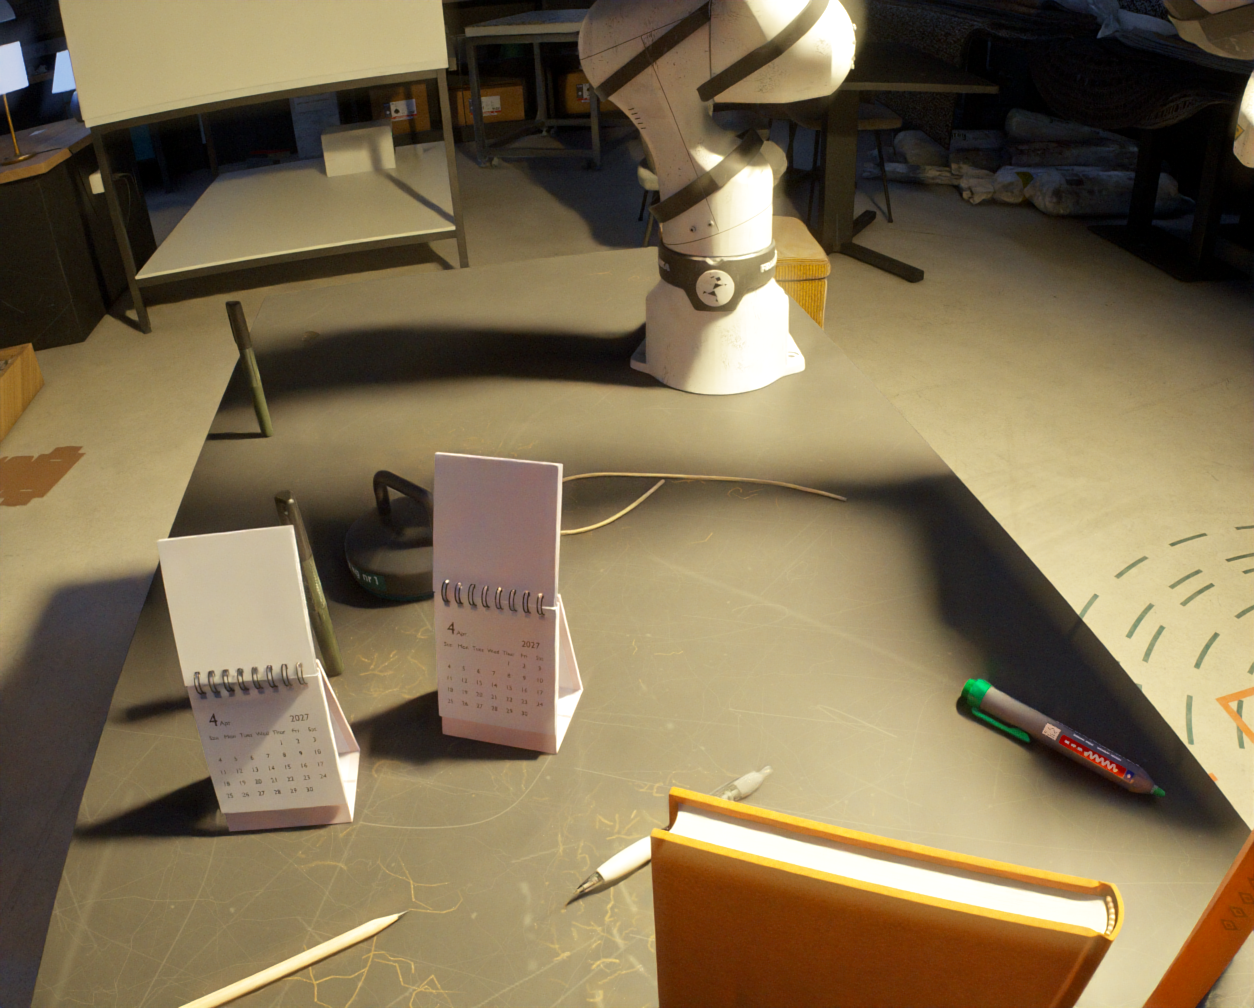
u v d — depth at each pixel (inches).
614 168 194.10
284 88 115.94
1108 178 157.44
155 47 108.52
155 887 19.02
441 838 20.27
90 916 18.26
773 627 25.77
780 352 38.07
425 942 18.05
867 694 23.45
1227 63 110.82
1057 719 22.25
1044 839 19.32
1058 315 120.29
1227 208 168.97
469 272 51.43
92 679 68.31
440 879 19.36
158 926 18.17
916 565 27.77
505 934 18.20
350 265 148.72
